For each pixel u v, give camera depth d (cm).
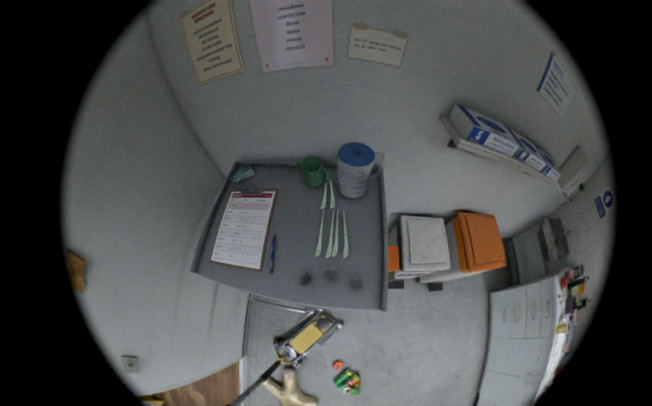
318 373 88.4
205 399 45.8
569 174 26.4
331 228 52.2
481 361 74.2
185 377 25.2
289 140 59.6
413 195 83.8
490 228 75.6
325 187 60.2
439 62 27.9
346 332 108.7
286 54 31.0
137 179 28.0
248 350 93.5
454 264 81.3
